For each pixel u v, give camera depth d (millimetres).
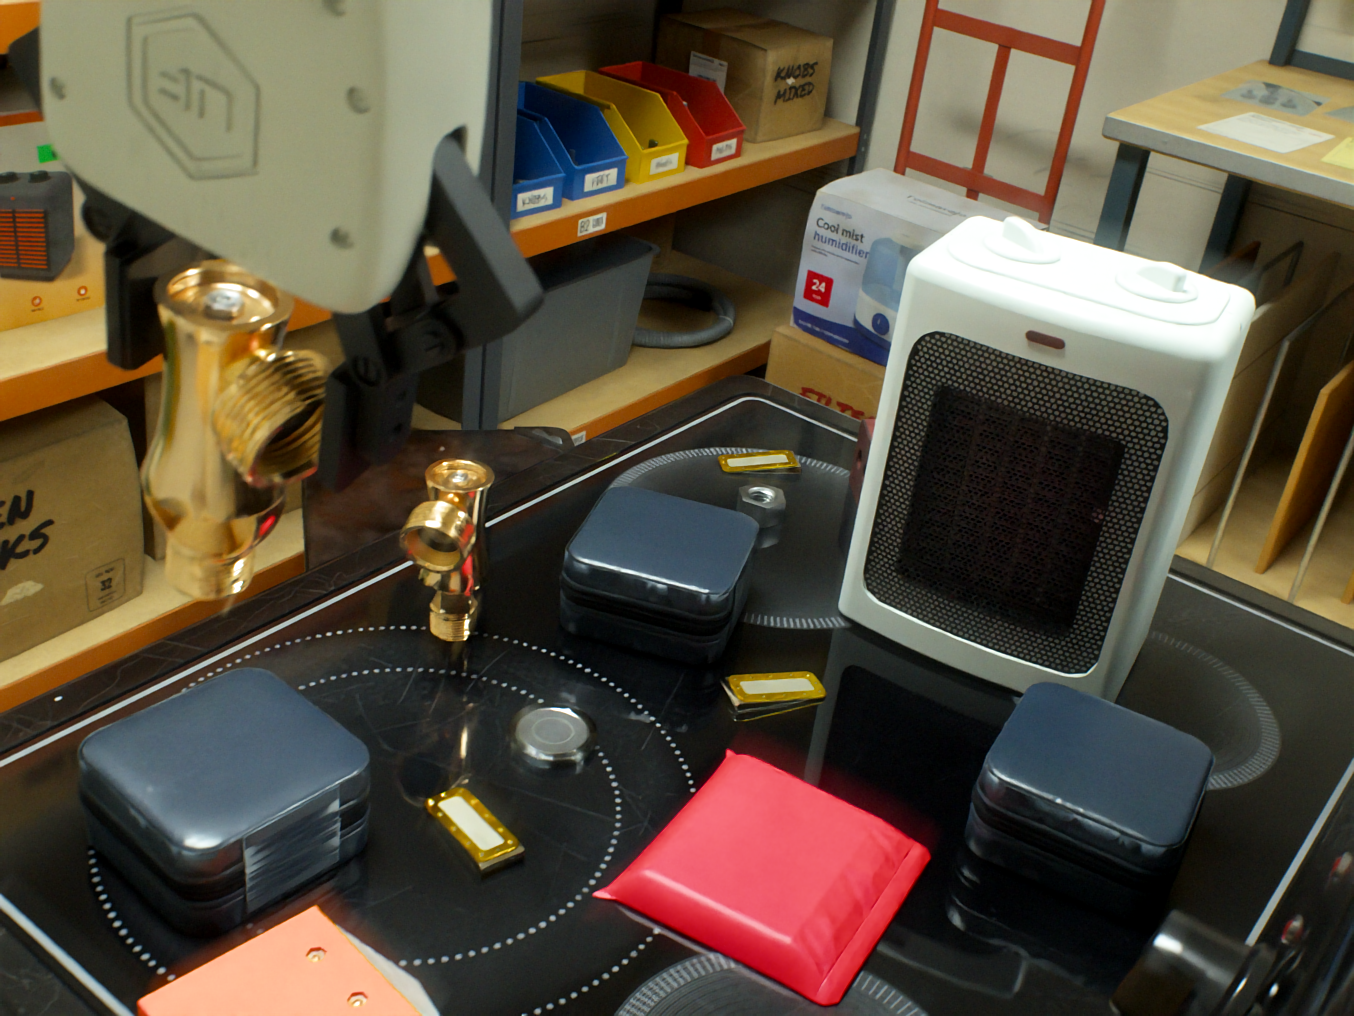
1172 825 694
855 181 2888
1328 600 2422
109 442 2028
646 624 840
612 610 843
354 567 888
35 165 1844
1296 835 779
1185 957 398
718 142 2892
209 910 625
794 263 3572
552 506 983
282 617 839
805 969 645
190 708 681
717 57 3061
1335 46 2686
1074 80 2685
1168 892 729
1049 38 2709
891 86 3257
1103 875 703
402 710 780
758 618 896
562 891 680
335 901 658
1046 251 808
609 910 673
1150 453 769
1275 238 2864
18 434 1963
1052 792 705
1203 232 2945
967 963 672
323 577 875
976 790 733
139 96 335
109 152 350
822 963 649
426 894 668
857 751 796
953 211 2803
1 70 1940
